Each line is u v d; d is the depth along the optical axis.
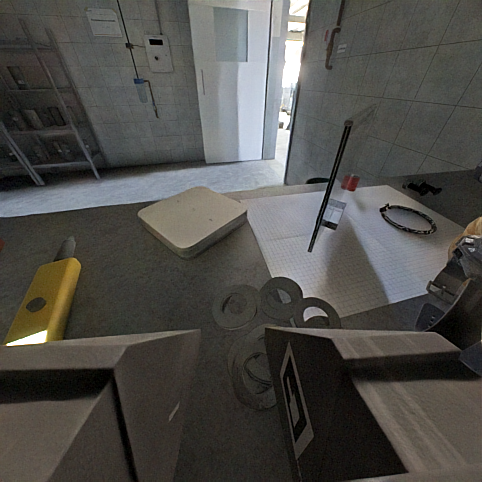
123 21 1.909
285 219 0.263
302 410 0.052
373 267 0.197
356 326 0.149
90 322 0.148
